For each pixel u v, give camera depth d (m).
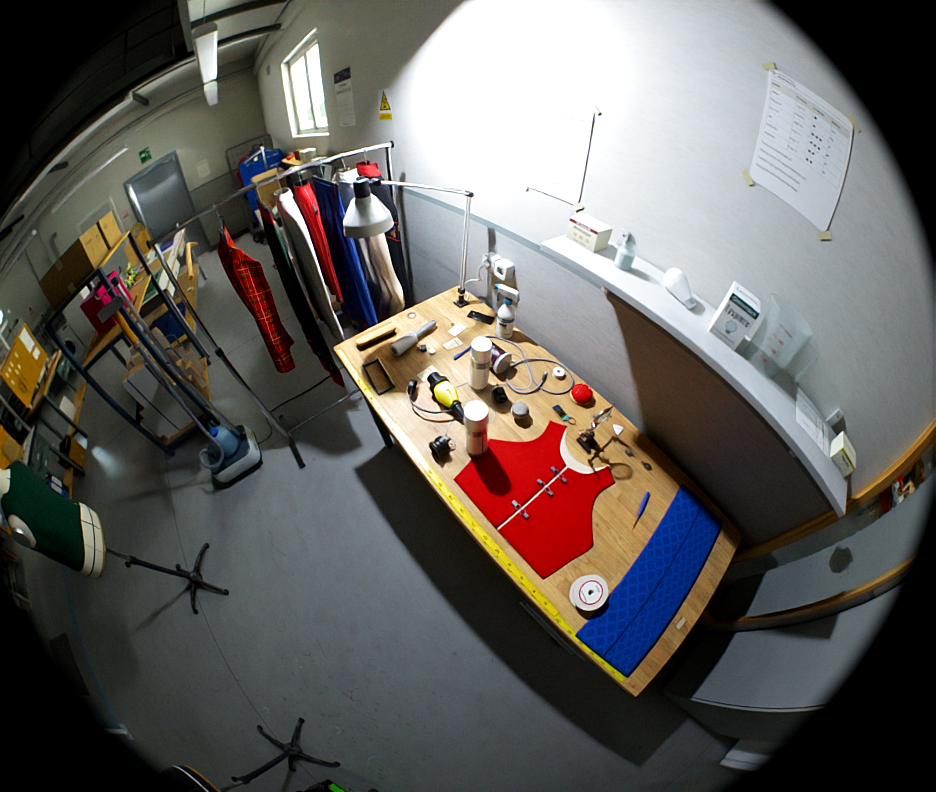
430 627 1.233
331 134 1.679
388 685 1.006
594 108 0.503
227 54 1.576
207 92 1.474
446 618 1.265
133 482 1.553
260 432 1.939
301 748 0.620
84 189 1.405
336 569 1.410
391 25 0.674
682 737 0.475
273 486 1.696
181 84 1.625
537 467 0.871
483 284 1.325
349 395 1.996
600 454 0.891
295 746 0.597
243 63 2.085
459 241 1.291
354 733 0.772
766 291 0.415
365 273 1.384
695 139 0.369
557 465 0.871
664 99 0.357
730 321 0.443
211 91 1.517
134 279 1.939
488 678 1.041
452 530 1.572
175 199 3.067
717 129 0.310
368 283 1.429
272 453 1.841
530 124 0.674
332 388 2.182
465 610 1.292
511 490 0.830
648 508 0.766
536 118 0.646
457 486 0.845
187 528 1.428
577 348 1.059
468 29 0.532
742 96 0.203
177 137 2.293
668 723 0.611
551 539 0.736
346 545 1.502
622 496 0.799
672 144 0.422
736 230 0.415
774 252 0.356
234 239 4.283
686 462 0.834
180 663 0.775
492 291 1.300
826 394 0.332
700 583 0.585
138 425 1.399
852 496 0.244
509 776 0.576
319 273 1.016
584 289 0.897
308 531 1.536
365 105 1.188
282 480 1.726
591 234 0.634
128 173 1.997
